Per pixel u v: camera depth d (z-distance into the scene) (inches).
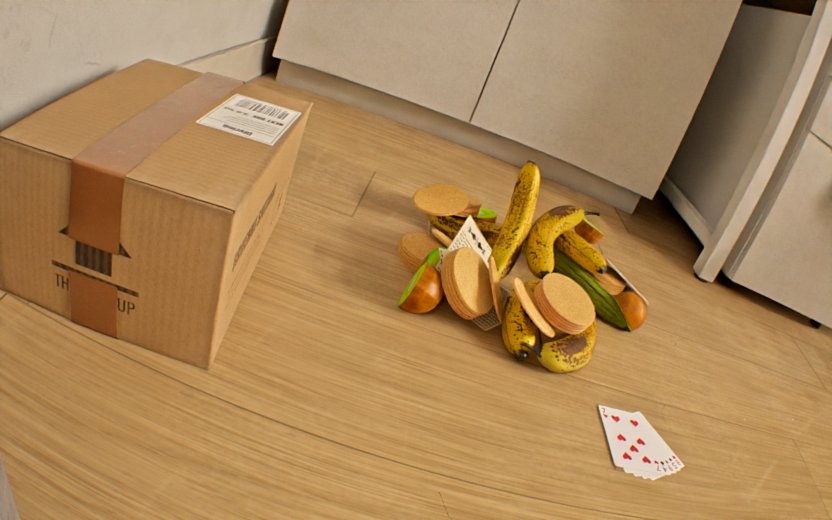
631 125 44.07
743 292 43.56
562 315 23.20
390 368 20.00
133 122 15.96
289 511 13.28
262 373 17.37
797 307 41.02
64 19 17.15
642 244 43.25
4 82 14.93
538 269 27.54
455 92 44.14
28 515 9.36
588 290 29.27
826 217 37.05
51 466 10.91
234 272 16.69
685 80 41.76
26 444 10.97
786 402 28.58
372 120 45.35
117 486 11.54
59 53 17.88
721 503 18.86
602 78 42.53
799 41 36.90
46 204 13.39
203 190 14.09
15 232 13.77
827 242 38.02
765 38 42.77
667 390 25.22
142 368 15.31
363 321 21.84
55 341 14.40
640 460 19.84
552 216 30.56
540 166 48.37
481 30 41.65
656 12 39.46
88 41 19.71
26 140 12.66
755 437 24.01
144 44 25.04
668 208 58.30
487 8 40.78
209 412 15.08
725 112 48.23
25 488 9.92
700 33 39.74
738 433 23.85
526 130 45.12
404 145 42.46
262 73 46.63
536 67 42.66
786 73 38.44
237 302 19.24
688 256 45.69
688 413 24.02
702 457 21.28
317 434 16.06
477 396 20.32
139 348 15.93
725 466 21.16
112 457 12.19
